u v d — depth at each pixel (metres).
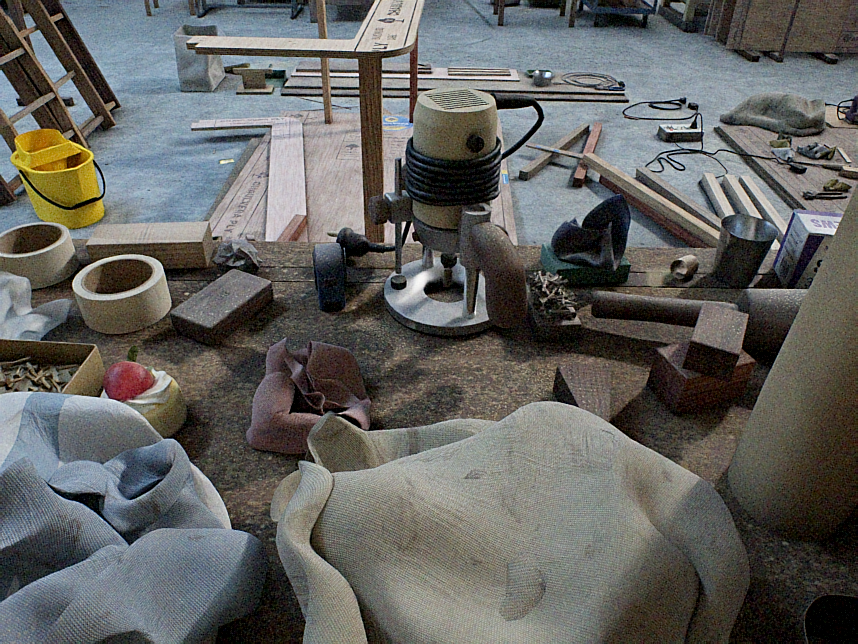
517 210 2.880
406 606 0.359
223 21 5.713
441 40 5.300
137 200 2.889
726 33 5.271
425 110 0.652
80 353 0.673
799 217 0.832
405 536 0.386
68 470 0.441
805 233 0.808
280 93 4.125
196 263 0.862
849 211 0.428
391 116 3.627
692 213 2.790
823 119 3.600
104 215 2.770
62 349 0.671
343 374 0.668
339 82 4.213
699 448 0.626
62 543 0.382
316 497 0.400
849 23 5.018
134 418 0.475
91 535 0.395
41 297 0.806
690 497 0.436
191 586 0.410
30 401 0.479
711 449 0.625
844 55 5.250
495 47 5.156
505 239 0.656
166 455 0.436
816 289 0.464
